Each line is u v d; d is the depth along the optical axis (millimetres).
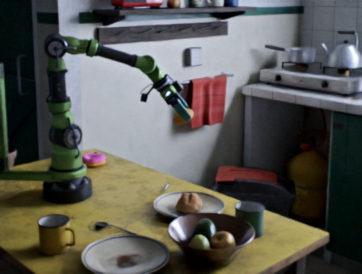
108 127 2544
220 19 2973
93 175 2071
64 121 1779
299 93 2888
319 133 3491
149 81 2680
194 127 2820
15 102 2734
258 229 1531
